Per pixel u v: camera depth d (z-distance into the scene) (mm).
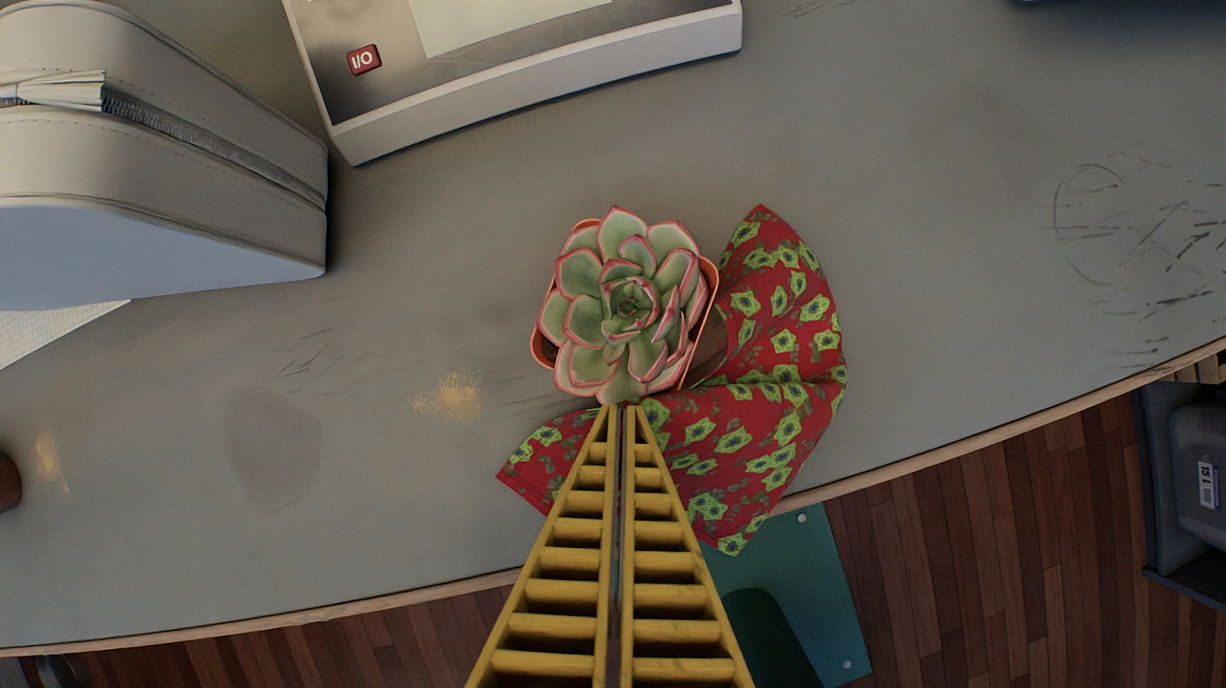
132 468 303
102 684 1297
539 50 249
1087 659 1141
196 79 166
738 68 276
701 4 244
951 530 1155
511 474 285
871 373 278
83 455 305
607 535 141
